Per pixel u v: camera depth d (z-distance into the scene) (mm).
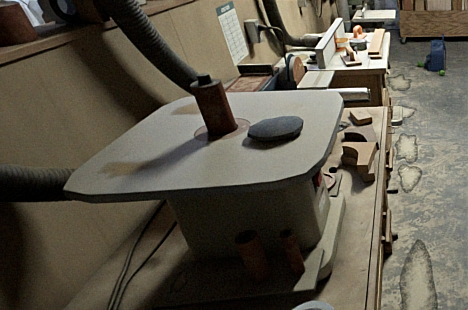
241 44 1611
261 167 621
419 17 5479
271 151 666
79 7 835
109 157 637
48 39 737
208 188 572
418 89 4056
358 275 828
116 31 921
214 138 703
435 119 3413
